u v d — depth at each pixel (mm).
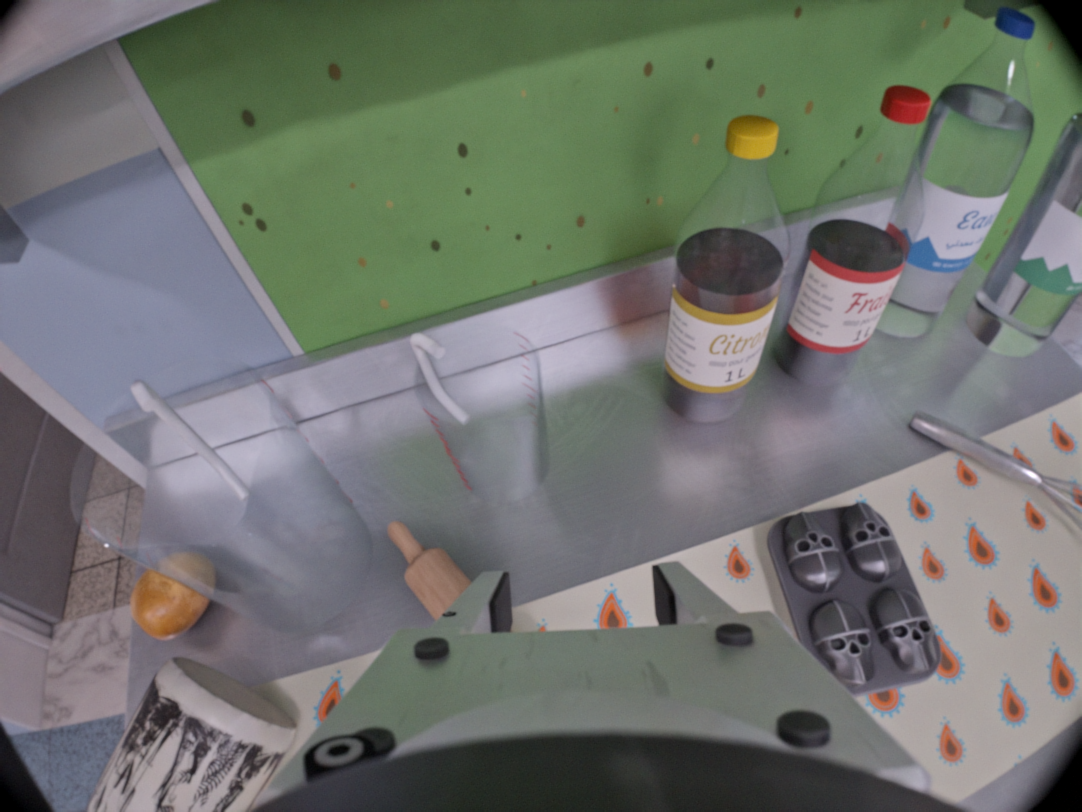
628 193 551
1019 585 427
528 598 484
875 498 493
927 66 519
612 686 79
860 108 542
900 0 456
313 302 545
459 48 407
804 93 513
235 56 365
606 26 422
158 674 373
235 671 473
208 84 373
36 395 525
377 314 579
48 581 1441
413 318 596
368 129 435
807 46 475
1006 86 560
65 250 428
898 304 565
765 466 529
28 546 1405
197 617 482
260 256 491
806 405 563
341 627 488
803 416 556
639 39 436
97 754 1226
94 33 137
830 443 535
